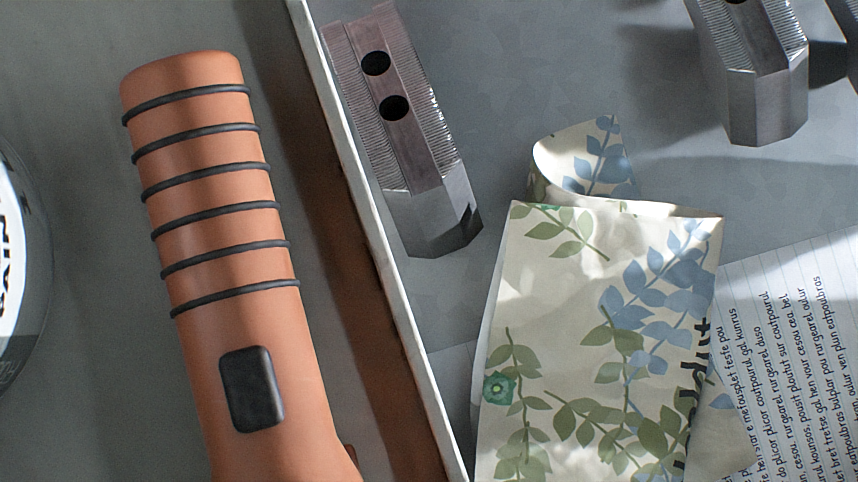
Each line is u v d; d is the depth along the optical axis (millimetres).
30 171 603
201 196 565
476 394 921
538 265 900
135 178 603
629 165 933
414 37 937
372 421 600
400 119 886
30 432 601
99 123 603
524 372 923
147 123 571
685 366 925
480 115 936
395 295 585
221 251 563
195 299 564
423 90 885
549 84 936
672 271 905
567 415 912
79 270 602
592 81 936
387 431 600
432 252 906
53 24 605
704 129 935
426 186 868
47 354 601
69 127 603
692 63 936
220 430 562
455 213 887
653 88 936
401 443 600
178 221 566
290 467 555
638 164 934
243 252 565
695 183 934
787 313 931
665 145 935
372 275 601
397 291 585
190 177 565
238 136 573
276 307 566
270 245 569
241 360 557
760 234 933
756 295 931
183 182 566
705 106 935
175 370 601
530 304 909
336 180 602
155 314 601
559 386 920
